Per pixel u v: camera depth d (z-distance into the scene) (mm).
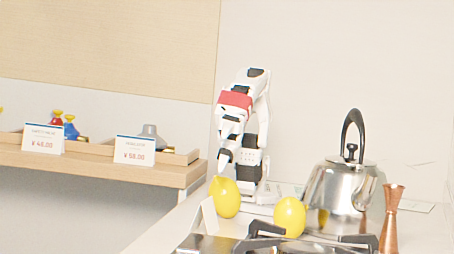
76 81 2991
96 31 2977
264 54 3002
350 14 2990
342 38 2996
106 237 3033
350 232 2316
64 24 2976
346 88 3010
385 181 2378
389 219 2256
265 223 2076
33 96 2996
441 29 2993
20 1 2970
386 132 3021
